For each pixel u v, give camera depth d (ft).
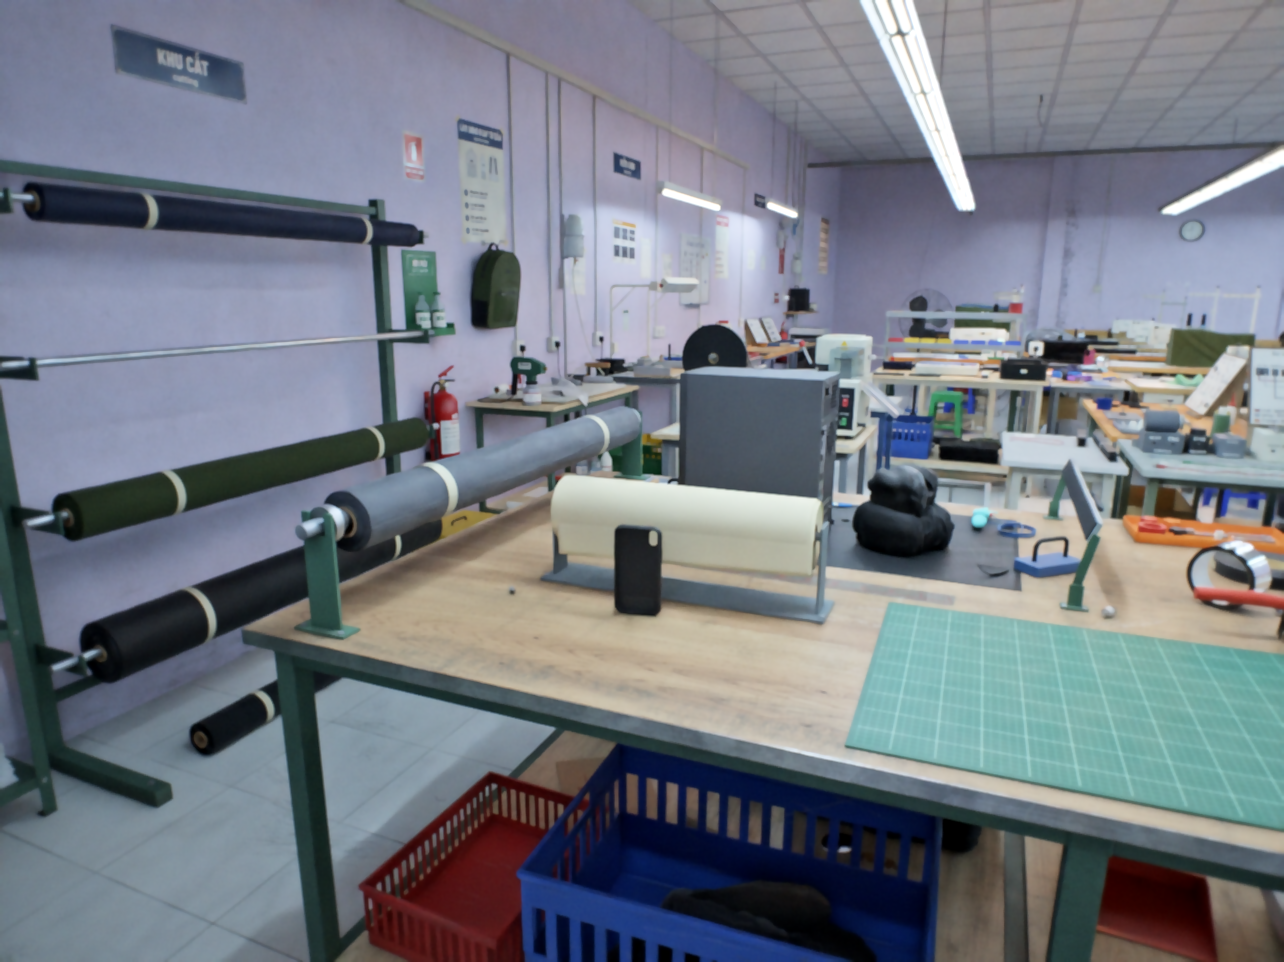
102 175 7.830
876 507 5.530
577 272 17.663
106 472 8.530
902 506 5.420
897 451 19.626
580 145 17.251
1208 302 38.456
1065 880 2.938
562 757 6.966
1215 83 25.208
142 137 8.526
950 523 5.522
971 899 5.317
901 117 30.986
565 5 16.138
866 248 44.034
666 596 4.689
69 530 7.302
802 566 4.264
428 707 9.129
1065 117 30.586
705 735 3.284
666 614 4.470
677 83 21.802
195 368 9.387
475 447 14.759
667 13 19.518
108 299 8.371
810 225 38.189
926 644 4.068
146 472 8.949
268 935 5.849
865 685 3.643
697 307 24.907
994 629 4.249
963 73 24.639
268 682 9.684
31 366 6.780
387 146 11.932
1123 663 3.853
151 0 8.452
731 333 11.438
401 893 5.177
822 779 3.240
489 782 5.983
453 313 13.783
